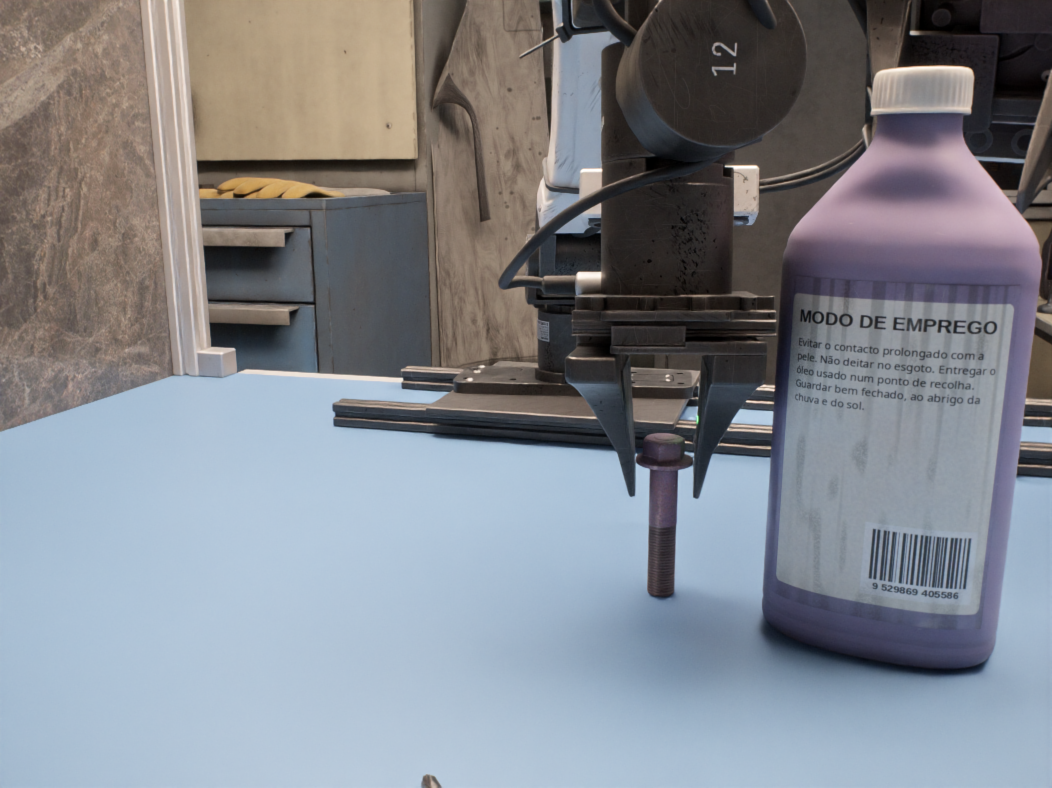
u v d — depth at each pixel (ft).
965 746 1.159
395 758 1.140
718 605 1.538
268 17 5.819
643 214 1.285
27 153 2.637
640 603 1.547
